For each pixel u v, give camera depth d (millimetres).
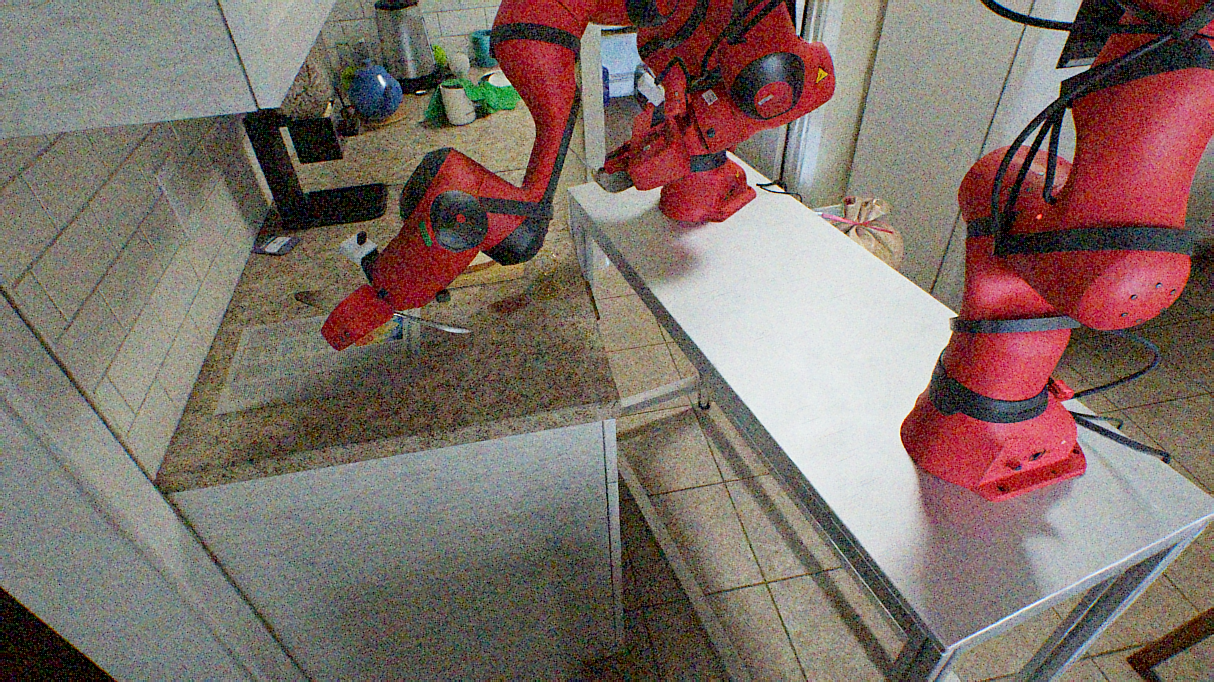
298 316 1123
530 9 791
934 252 2244
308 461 898
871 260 1226
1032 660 1098
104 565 808
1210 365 2211
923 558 755
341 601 1124
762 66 740
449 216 719
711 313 1124
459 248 726
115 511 764
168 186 999
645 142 895
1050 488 820
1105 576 769
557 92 829
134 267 886
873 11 2350
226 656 986
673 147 833
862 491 830
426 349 1039
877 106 2442
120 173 887
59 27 534
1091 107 576
